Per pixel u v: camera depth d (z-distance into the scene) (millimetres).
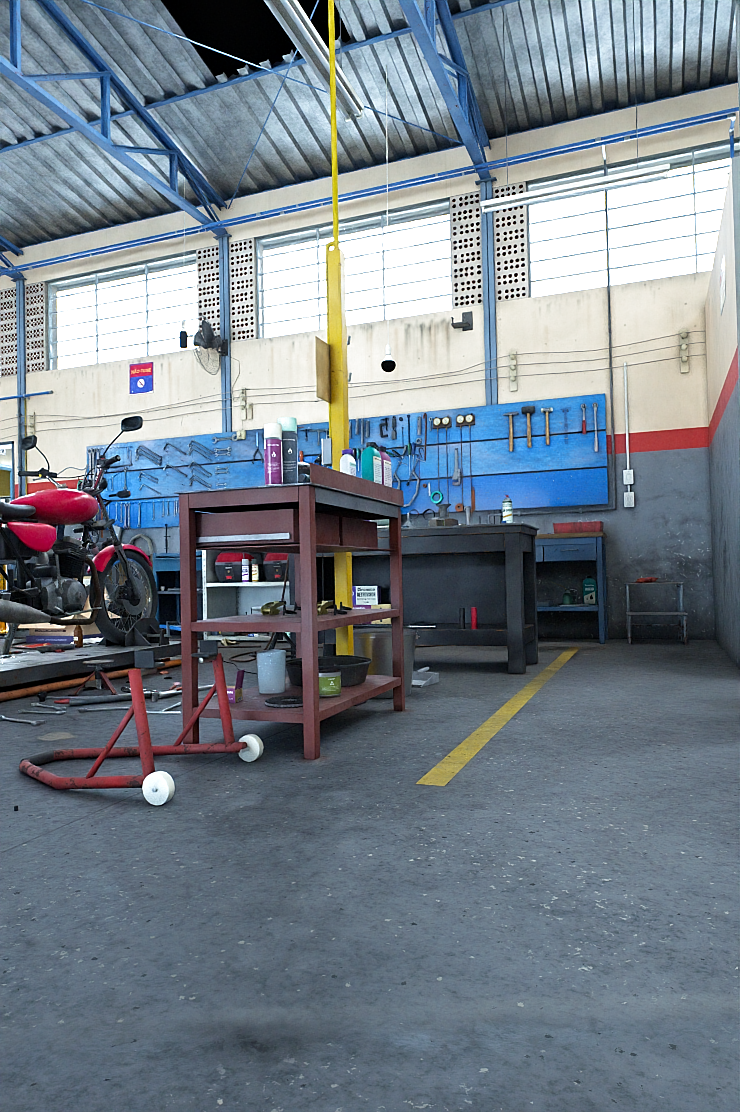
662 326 6000
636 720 2799
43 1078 854
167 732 2768
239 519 2469
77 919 1254
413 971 1067
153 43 5787
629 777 2035
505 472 6383
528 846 1541
